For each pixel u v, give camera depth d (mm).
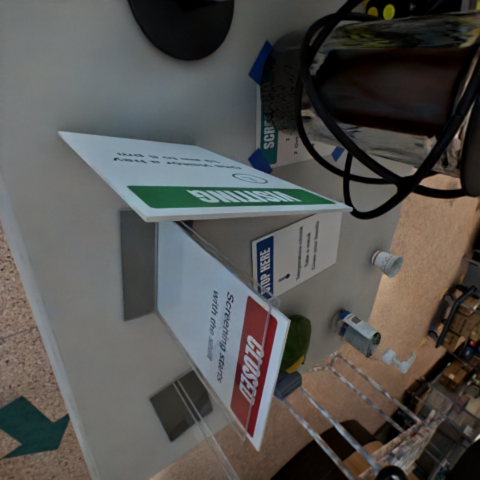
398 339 3843
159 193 152
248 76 363
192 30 301
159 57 298
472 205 3508
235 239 455
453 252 3790
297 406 2760
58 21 244
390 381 4463
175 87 319
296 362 609
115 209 332
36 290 316
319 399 3020
